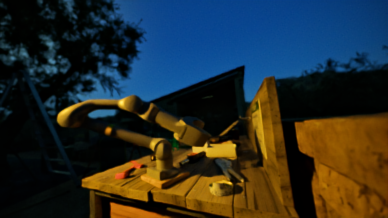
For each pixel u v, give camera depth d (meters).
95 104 0.474
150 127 16.605
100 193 0.535
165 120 0.480
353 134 0.141
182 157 0.804
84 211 1.739
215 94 6.883
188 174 0.497
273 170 0.335
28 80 2.317
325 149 0.191
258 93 0.425
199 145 0.485
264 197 0.320
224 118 6.725
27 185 2.879
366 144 0.126
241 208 0.290
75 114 0.446
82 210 1.766
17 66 4.019
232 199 0.324
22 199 2.224
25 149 11.131
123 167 0.689
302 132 0.260
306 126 0.242
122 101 0.479
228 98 6.691
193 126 0.462
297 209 0.366
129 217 0.520
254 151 0.807
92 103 0.472
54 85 2.854
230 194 0.345
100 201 0.566
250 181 0.411
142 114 0.489
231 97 6.632
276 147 0.293
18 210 1.860
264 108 0.354
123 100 0.478
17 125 2.664
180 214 0.430
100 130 0.466
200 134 0.462
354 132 0.139
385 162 0.113
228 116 6.648
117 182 0.491
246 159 0.651
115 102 0.484
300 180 0.325
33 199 2.202
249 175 0.457
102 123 0.476
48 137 10.130
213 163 0.631
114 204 0.558
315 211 0.278
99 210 0.558
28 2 2.217
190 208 0.344
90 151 4.832
